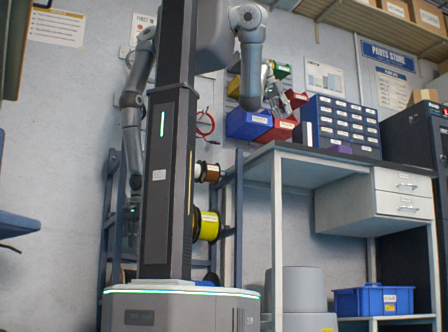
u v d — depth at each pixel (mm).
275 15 3049
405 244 2618
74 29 2441
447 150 2493
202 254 2404
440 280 2344
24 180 2137
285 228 2645
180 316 1332
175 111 1608
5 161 2122
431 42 3367
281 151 2108
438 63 3522
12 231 1504
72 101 2336
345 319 2250
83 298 2105
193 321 1341
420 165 2606
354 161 2237
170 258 1457
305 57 3046
